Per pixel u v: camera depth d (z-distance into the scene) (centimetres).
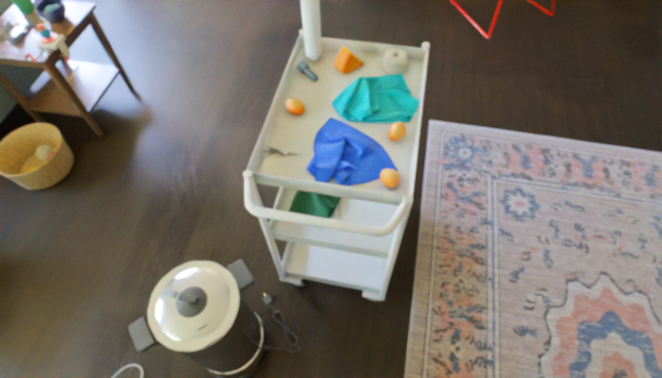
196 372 152.8
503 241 178.1
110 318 164.9
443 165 201.5
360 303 165.5
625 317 158.5
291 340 158.3
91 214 192.5
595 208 185.8
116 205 194.9
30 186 196.5
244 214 190.0
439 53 248.7
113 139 218.2
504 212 186.0
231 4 284.3
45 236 186.7
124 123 224.4
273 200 193.8
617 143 206.8
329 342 157.5
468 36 257.1
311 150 107.9
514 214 185.3
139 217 190.8
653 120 214.8
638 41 251.0
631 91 227.0
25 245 184.4
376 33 261.2
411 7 275.9
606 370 148.3
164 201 195.3
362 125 112.2
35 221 191.3
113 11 285.1
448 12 271.7
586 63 240.6
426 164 202.1
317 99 118.2
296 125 112.9
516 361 151.1
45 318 165.5
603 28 258.8
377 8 276.3
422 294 166.3
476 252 175.7
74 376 153.0
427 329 158.6
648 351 151.3
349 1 281.8
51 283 173.9
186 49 258.3
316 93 119.6
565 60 242.5
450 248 177.1
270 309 165.2
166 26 272.7
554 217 183.8
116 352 157.5
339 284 155.7
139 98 235.0
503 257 174.0
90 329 162.6
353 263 161.0
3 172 191.8
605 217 183.1
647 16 265.1
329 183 102.0
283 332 160.1
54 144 214.1
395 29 262.9
